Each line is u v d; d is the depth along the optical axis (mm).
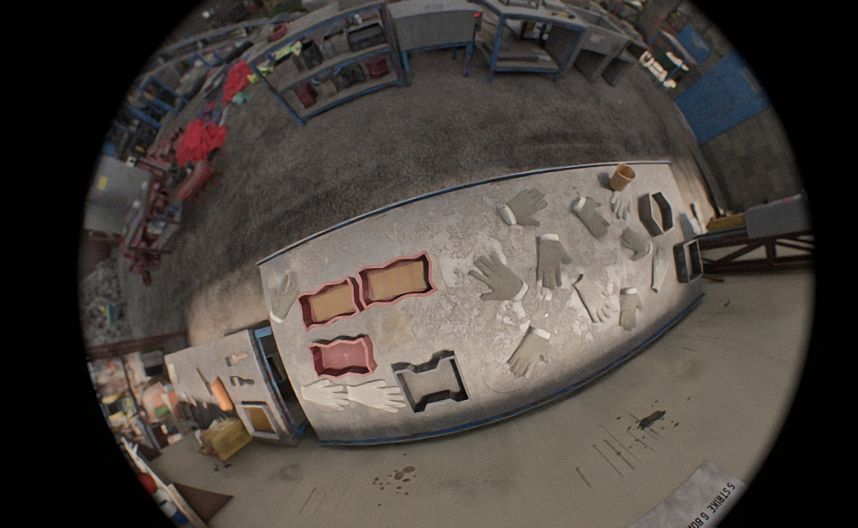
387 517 301
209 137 1417
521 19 793
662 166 679
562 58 1297
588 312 649
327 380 628
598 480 260
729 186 1264
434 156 1491
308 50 815
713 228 584
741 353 238
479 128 1504
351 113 1515
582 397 596
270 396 586
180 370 578
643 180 673
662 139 1531
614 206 655
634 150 1512
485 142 1498
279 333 644
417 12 760
